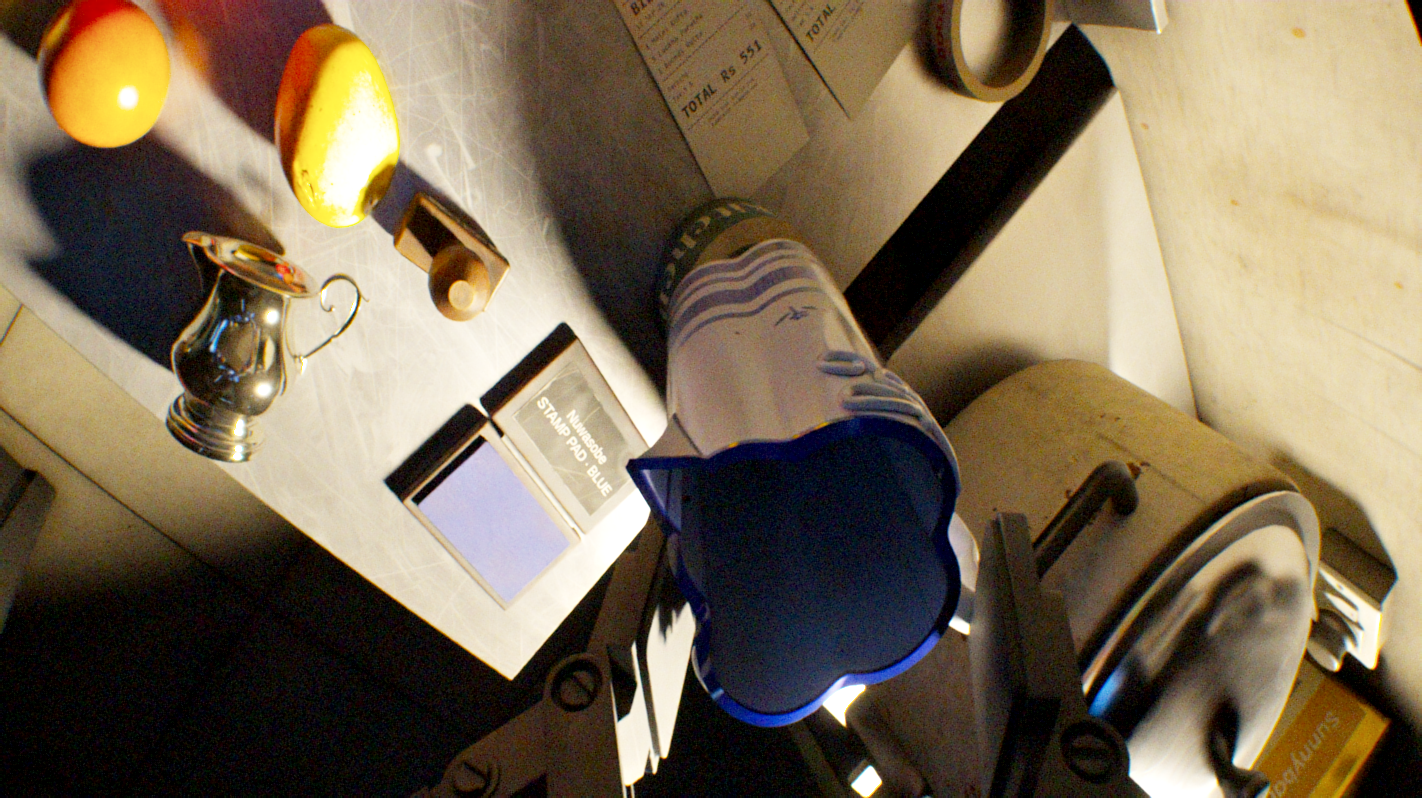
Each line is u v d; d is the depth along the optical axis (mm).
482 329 431
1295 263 467
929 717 485
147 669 1301
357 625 1434
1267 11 364
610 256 443
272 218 367
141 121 294
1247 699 404
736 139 442
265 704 1423
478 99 383
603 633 136
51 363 1055
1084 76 545
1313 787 659
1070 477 445
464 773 116
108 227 338
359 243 388
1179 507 396
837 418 118
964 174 828
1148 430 452
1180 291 615
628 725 124
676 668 148
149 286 355
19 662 1196
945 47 453
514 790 115
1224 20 396
